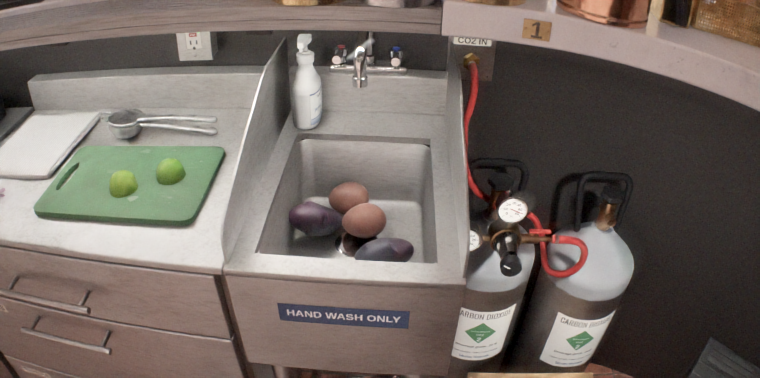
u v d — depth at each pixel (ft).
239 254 2.092
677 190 3.280
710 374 2.587
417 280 2.004
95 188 2.379
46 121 3.008
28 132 2.882
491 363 3.761
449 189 2.518
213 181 2.523
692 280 3.522
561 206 3.674
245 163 2.248
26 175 2.475
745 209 3.004
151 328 2.313
